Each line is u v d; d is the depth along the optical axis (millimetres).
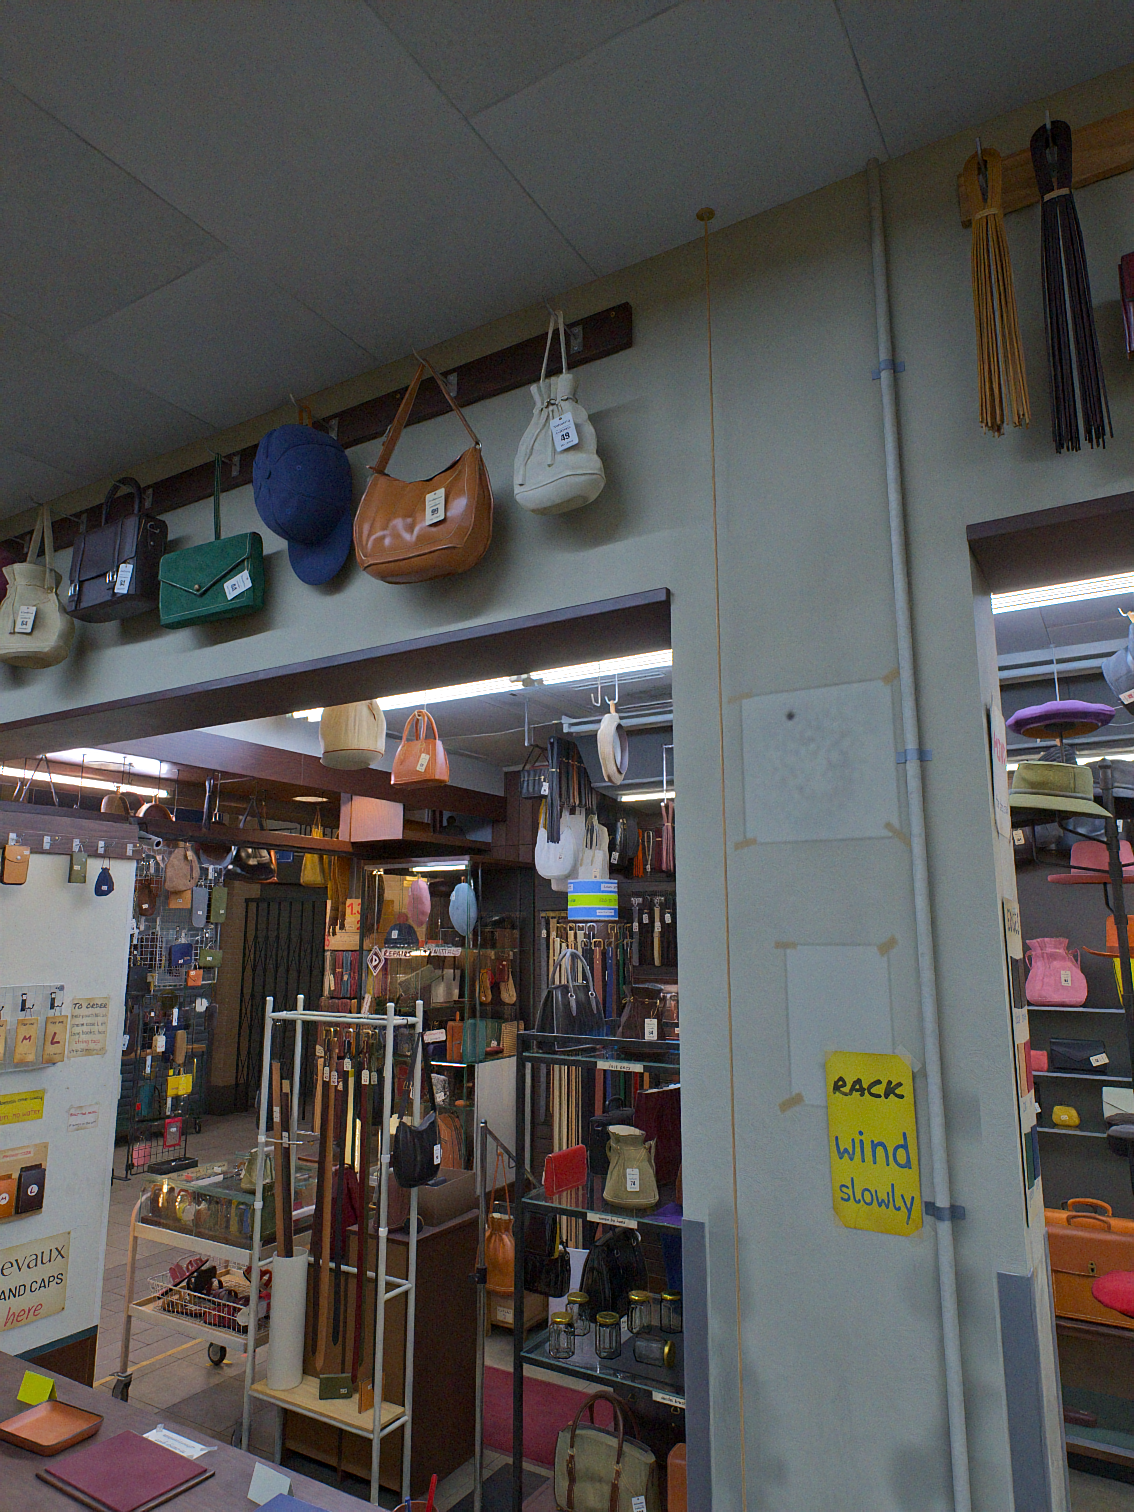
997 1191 1042
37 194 1363
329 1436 3316
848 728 1208
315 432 1664
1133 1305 2158
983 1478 1008
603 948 4472
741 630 1307
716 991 1245
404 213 1398
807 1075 1168
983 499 1165
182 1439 1792
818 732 1228
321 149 1285
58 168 1317
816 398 1302
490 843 5975
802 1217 1145
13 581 2047
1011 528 1131
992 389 1126
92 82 1184
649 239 1449
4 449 2082
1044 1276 1132
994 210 1152
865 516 1240
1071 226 1100
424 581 1533
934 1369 1047
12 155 1295
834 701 1223
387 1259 3305
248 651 1845
